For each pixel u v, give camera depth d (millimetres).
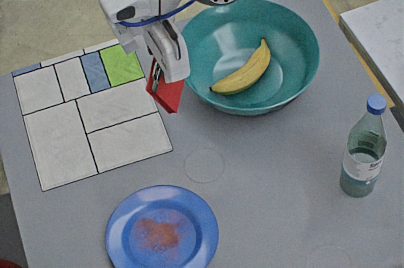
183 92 1505
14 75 1546
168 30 1175
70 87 1525
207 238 1307
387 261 1283
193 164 1412
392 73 1621
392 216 1331
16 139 1461
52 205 1376
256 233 1327
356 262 1286
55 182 1402
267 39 1544
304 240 1315
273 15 1527
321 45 1558
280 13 1517
